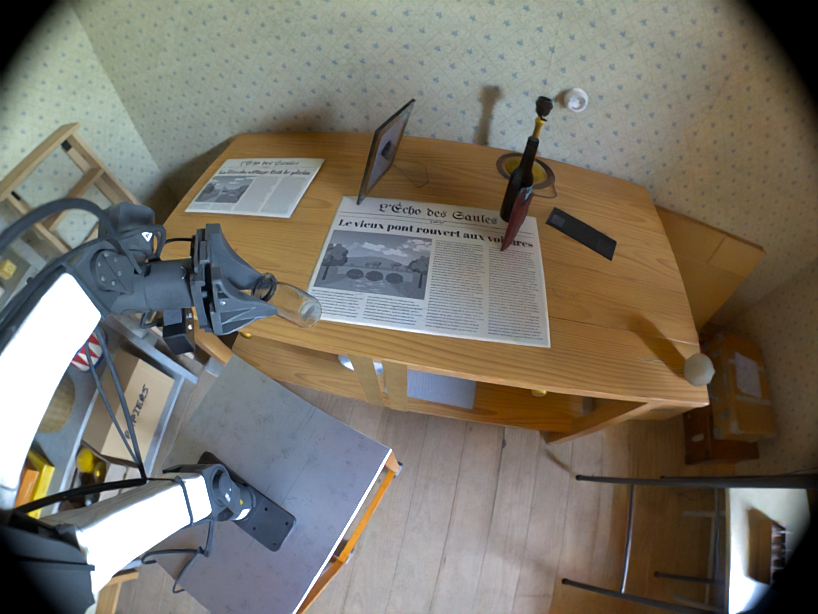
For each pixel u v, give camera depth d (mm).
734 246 879
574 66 647
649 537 936
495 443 1225
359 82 839
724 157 665
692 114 613
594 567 909
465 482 1148
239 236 746
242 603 333
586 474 1124
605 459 1148
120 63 758
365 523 909
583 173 877
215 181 868
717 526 648
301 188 818
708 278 1028
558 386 542
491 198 797
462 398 1112
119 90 865
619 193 835
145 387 1054
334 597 904
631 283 658
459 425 1271
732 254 906
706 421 1022
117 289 224
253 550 383
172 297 293
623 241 728
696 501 977
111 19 601
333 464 462
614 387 534
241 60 789
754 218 775
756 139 564
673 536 915
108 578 130
